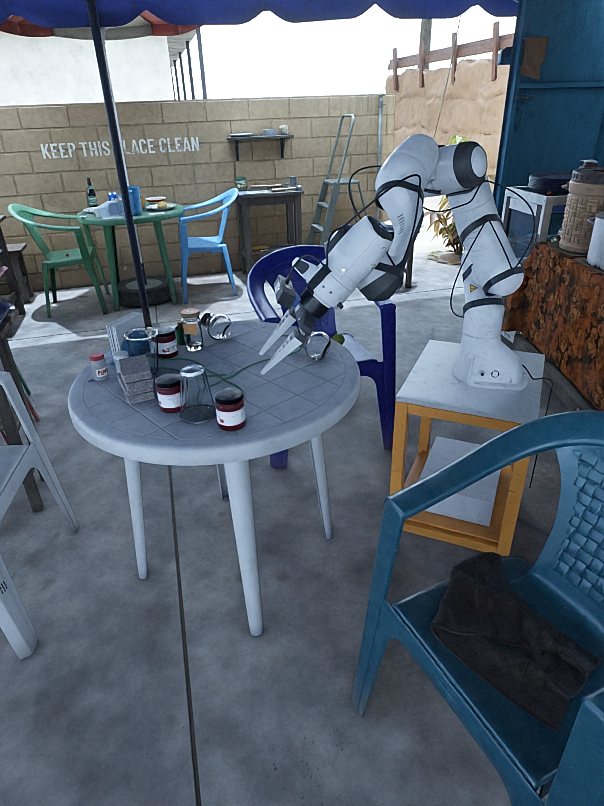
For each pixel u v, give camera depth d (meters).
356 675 1.335
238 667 1.471
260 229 4.982
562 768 0.755
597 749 0.696
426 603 1.123
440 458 1.879
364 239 1.005
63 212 4.494
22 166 4.265
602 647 1.026
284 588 1.709
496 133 7.428
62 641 1.561
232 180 4.722
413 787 1.197
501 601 1.092
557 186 2.818
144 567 1.738
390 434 2.361
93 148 4.334
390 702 1.371
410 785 1.201
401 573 1.749
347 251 1.016
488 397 1.530
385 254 1.121
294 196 4.533
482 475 1.107
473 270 1.482
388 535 1.093
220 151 4.590
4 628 1.450
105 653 1.522
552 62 3.439
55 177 4.360
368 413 2.667
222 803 1.181
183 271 4.171
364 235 1.005
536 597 1.141
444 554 1.816
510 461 1.124
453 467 1.122
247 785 1.212
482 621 1.076
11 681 1.454
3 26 3.555
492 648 1.010
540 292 2.703
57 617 1.637
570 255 2.475
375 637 1.213
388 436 2.362
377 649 1.213
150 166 4.508
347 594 1.680
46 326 3.929
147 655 1.512
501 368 1.564
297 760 1.255
